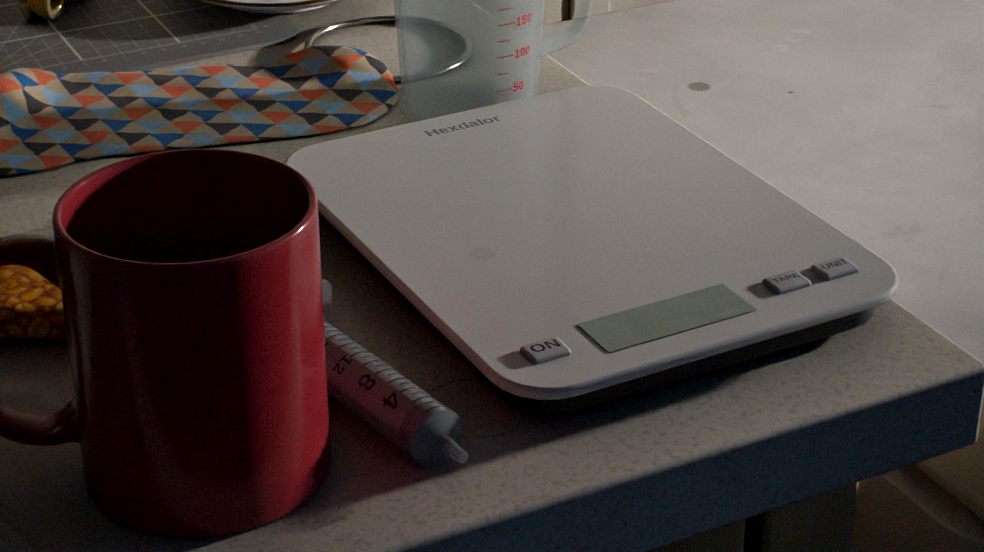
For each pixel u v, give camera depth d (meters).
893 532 0.840
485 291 0.702
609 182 0.781
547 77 0.927
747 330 0.678
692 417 0.666
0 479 0.633
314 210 0.589
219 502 0.598
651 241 0.737
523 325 0.681
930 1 1.157
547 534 0.629
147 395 0.579
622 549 0.648
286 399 0.595
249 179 0.627
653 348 0.667
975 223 0.903
